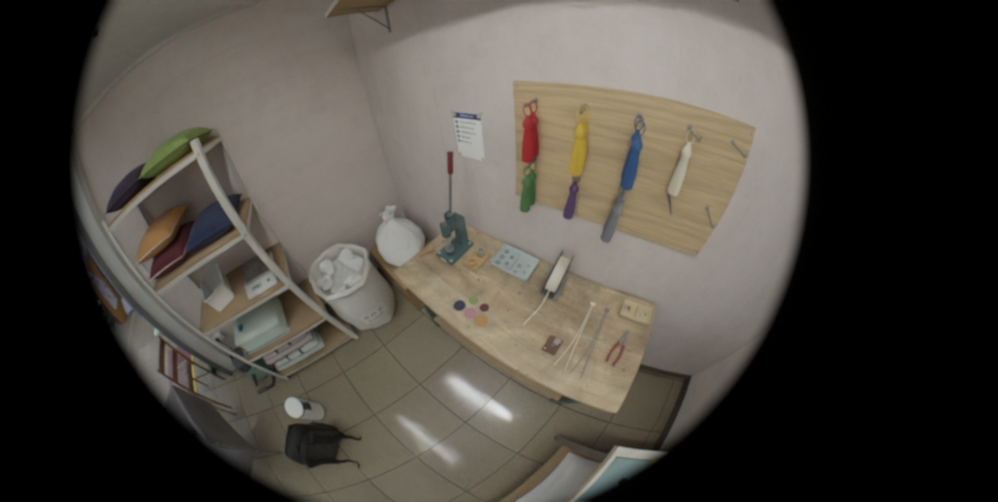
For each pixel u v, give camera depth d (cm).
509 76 63.6
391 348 118.6
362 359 108.7
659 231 40.4
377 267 185.3
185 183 62.2
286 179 115.2
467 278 87.7
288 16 88.1
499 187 89.9
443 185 121.9
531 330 58.6
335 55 119.2
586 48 41.9
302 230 128.2
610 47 36.9
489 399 74.1
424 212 158.5
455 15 65.4
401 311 149.6
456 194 116.4
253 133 94.0
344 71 127.1
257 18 74.4
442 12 68.4
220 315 53.4
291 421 41.3
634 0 25.4
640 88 35.4
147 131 35.5
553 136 60.6
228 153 82.8
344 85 130.0
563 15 41.6
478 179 97.7
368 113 148.3
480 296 78.0
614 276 59.4
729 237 17.4
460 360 105.5
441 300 79.4
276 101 100.4
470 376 92.8
